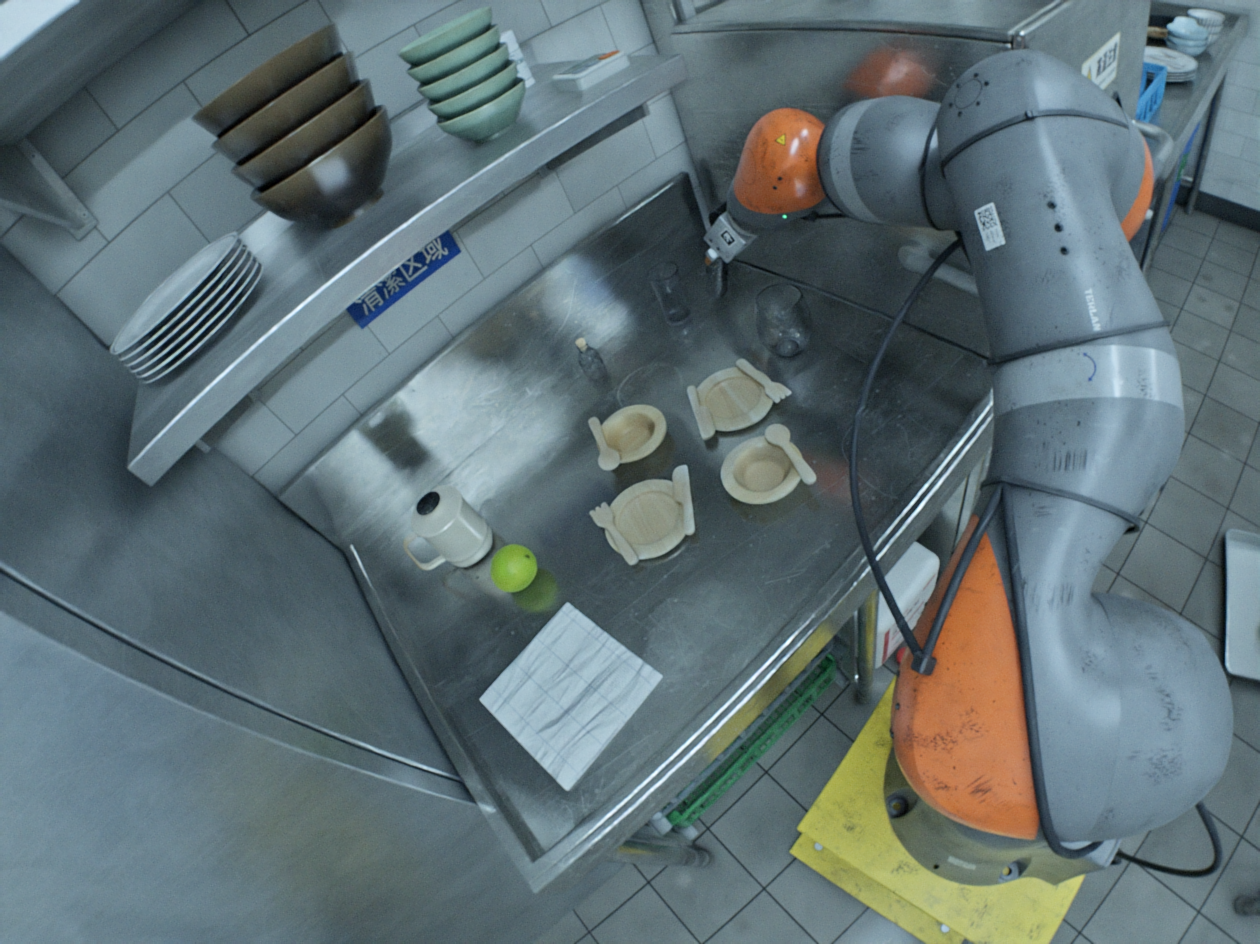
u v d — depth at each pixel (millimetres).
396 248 510
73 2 249
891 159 478
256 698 438
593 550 850
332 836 520
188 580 469
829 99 698
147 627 366
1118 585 1263
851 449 482
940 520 1226
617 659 728
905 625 359
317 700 531
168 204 589
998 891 516
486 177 528
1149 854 895
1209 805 889
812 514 766
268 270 603
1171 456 286
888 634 1234
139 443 453
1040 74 294
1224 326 1536
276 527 786
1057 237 302
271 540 733
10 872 289
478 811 670
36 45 260
